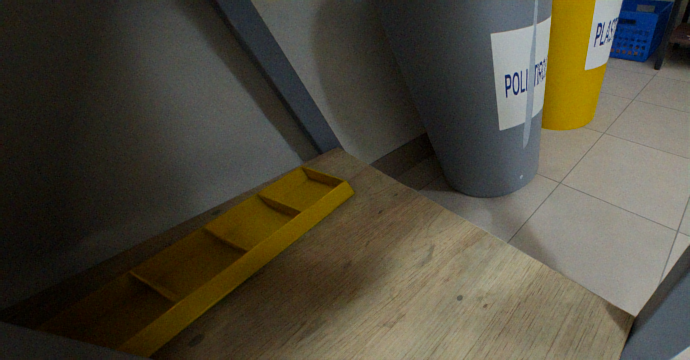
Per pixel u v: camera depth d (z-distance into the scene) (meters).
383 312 0.303
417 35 0.429
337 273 0.340
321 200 0.396
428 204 0.425
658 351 0.256
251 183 0.520
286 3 0.463
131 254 0.367
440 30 0.414
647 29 1.342
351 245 0.371
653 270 0.558
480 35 0.425
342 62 0.566
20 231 0.345
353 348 0.277
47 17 0.308
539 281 0.327
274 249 0.355
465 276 0.333
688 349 0.451
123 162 0.389
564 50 0.756
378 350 0.275
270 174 0.539
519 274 0.334
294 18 0.479
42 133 0.332
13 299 0.360
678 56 1.512
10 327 0.190
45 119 0.330
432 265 0.346
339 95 0.586
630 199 0.707
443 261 0.349
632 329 0.288
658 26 1.385
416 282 0.329
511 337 0.282
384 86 0.659
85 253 0.393
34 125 0.326
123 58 0.357
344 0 0.528
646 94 1.165
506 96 0.517
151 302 0.312
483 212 0.684
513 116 0.559
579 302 0.307
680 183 0.749
